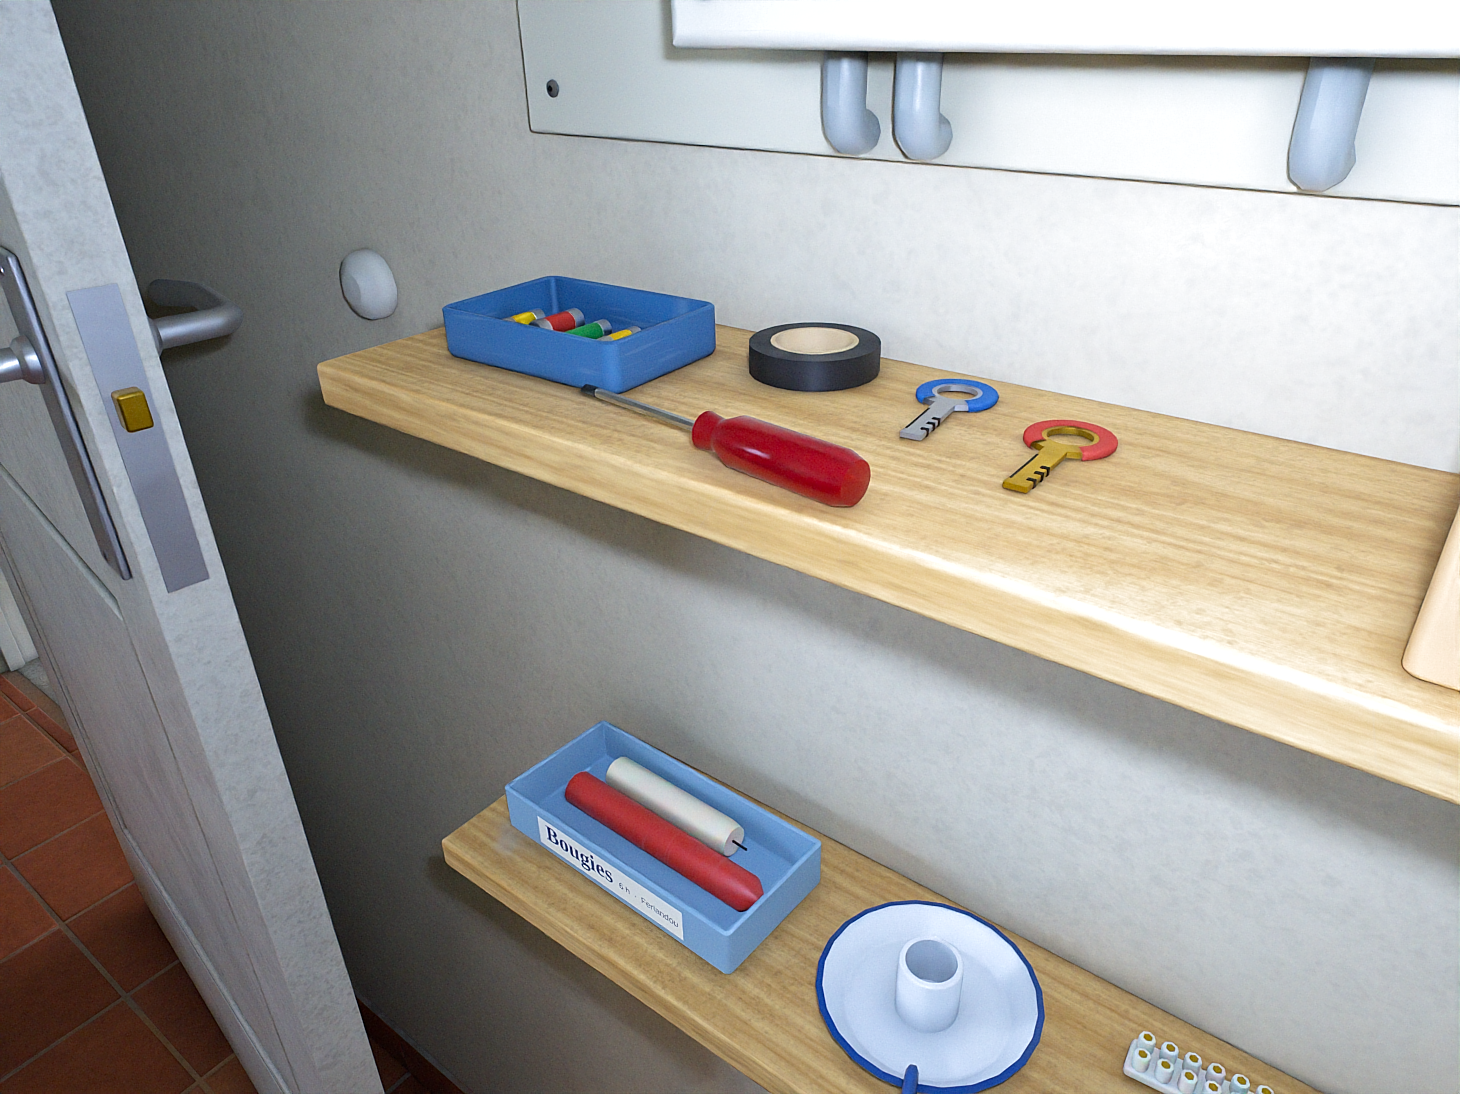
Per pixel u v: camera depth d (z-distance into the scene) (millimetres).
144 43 700
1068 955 505
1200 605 250
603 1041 891
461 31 509
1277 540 279
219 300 578
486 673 757
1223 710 238
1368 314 317
